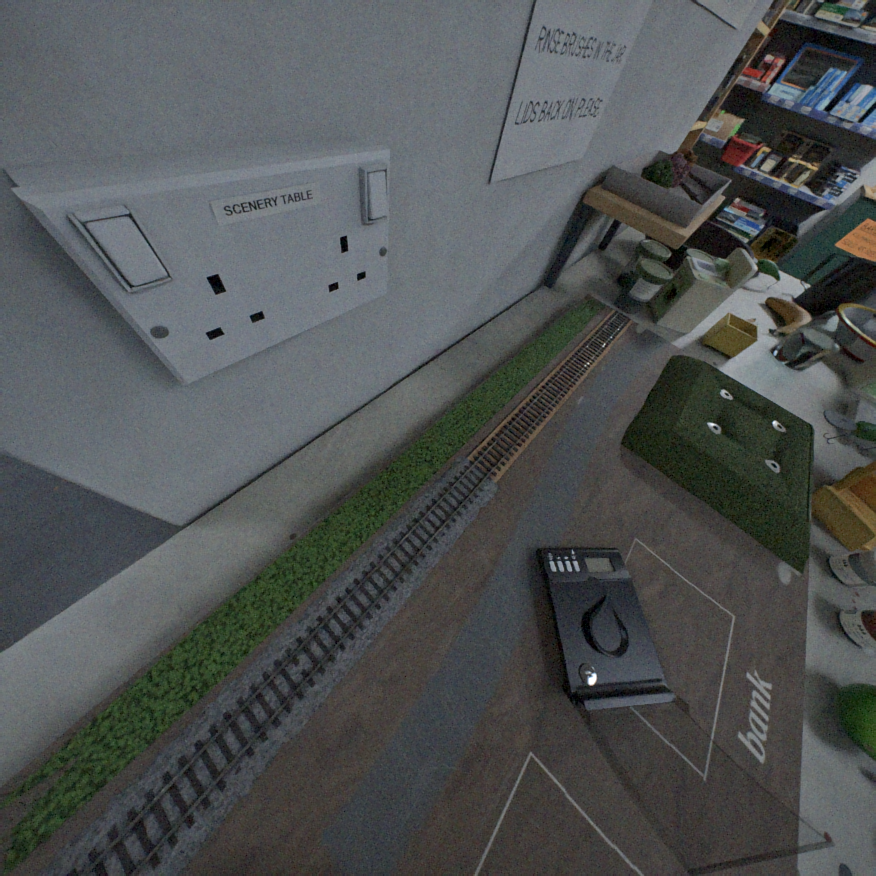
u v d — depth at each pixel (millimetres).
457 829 177
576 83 276
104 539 893
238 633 207
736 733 225
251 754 176
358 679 205
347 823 171
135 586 230
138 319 122
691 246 766
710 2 366
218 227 122
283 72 129
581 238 599
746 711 234
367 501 272
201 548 251
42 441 149
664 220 424
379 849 168
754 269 468
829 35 2229
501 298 485
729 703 235
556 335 458
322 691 197
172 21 101
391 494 279
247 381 218
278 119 137
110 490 193
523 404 366
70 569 842
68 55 91
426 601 237
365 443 330
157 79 106
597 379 419
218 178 113
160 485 220
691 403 376
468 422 340
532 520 289
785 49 2369
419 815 177
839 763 246
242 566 249
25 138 95
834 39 2225
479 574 255
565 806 189
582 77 277
